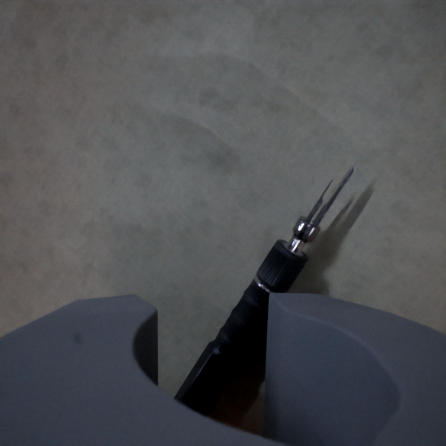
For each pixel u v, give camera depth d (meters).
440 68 0.132
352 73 0.139
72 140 0.169
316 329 0.103
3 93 0.176
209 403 0.155
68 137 0.169
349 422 0.094
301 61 0.142
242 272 0.155
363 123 0.139
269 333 0.137
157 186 0.161
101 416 0.066
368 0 0.135
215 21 0.149
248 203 0.152
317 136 0.143
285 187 0.148
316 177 0.145
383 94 0.137
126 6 0.157
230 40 0.148
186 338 0.163
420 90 0.134
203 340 0.162
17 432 0.062
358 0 0.136
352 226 0.143
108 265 0.170
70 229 0.173
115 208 0.166
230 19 0.148
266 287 0.144
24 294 0.182
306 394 0.108
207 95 0.152
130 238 0.166
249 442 0.061
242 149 0.151
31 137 0.174
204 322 0.161
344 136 0.141
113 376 0.075
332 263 0.146
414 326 0.098
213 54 0.150
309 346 0.105
